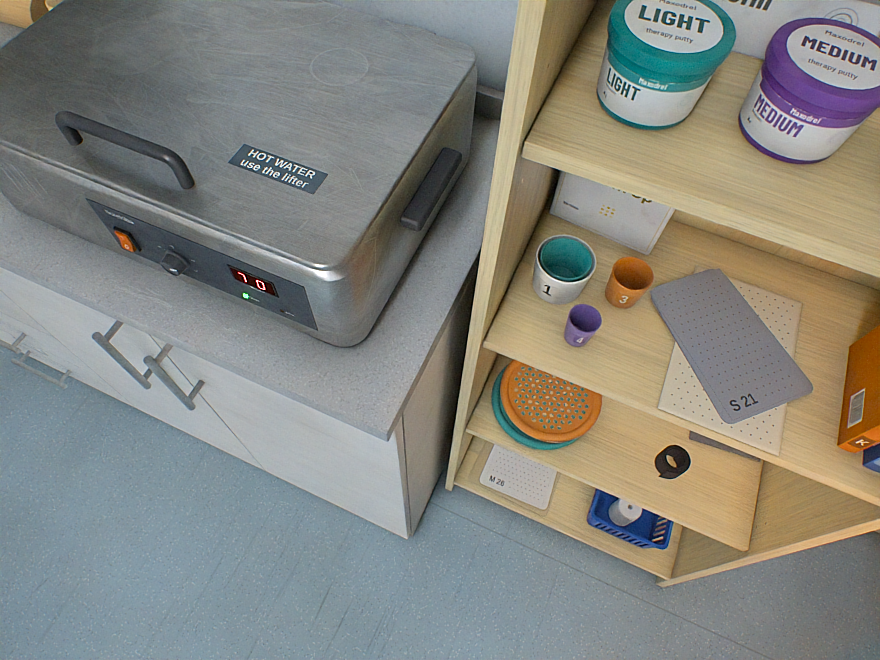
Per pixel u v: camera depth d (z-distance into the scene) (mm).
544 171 713
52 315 973
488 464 1398
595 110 494
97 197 606
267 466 1328
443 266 739
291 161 592
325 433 831
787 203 447
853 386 734
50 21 699
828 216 442
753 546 976
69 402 1563
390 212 588
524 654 1293
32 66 658
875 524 712
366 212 562
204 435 1352
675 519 1012
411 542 1405
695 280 825
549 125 484
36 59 664
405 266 714
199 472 1478
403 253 685
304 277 553
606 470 1049
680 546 1305
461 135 729
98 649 1280
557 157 473
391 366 668
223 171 584
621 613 1337
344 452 879
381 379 660
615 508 1298
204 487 1460
